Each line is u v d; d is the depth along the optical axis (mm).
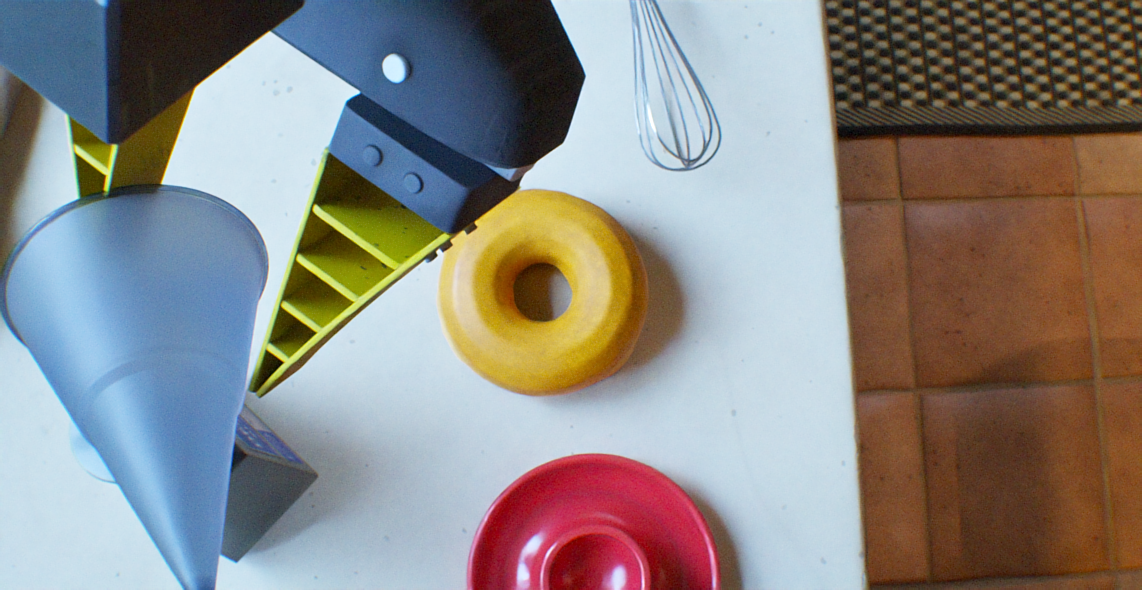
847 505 692
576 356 672
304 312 328
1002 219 1652
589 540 661
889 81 1683
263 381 351
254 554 687
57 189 727
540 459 698
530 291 716
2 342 710
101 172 354
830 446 699
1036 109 1675
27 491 694
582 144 732
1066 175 1662
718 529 690
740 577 685
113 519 691
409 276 717
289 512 692
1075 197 1662
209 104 737
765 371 707
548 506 688
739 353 709
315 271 319
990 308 1629
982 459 1591
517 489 678
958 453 1592
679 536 684
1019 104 1677
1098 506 1578
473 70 275
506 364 673
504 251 684
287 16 235
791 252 720
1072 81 1683
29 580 684
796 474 696
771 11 748
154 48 204
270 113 736
